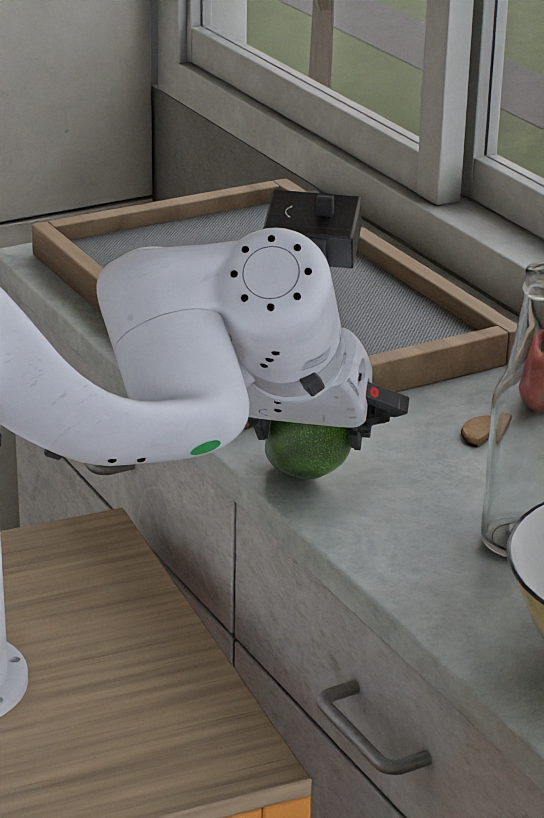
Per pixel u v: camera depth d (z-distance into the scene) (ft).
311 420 4.633
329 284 3.995
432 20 6.155
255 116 7.289
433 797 4.543
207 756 4.644
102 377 5.754
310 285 3.957
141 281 3.989
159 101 8.021
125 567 5.411
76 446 3.820
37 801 4.479
